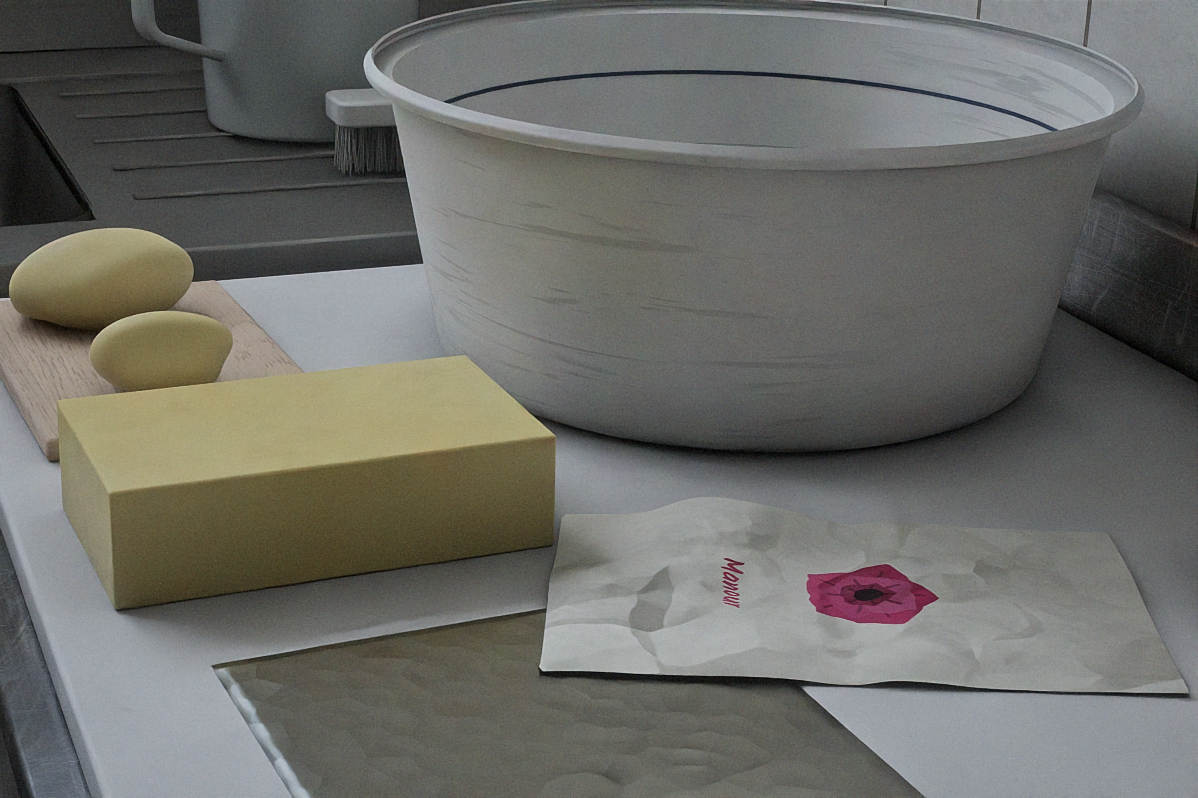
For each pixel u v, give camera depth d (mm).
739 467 1030
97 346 1048
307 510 884
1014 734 793
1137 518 986
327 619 864
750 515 943
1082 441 1076
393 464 893
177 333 1054
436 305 1126
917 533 949
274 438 906
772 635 851
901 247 991
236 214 1420
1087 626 876
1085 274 1260
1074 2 1283
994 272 1028
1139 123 1236
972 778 761
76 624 854
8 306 1187
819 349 1009
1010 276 1038
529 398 1068
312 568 894
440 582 900
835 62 1304
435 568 913
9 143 1783
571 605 872
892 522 962
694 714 799
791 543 933
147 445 895
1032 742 788
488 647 845
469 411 943
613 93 1303
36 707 831
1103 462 1050
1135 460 1054
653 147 954
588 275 1009
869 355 1016
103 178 1511
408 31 1199
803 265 985
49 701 836
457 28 1232
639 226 985
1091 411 1117
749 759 769
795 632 856
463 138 1023
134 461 878
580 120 1296
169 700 798
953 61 1265
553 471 925
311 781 746
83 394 1062
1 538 977
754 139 1321
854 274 991
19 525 941
